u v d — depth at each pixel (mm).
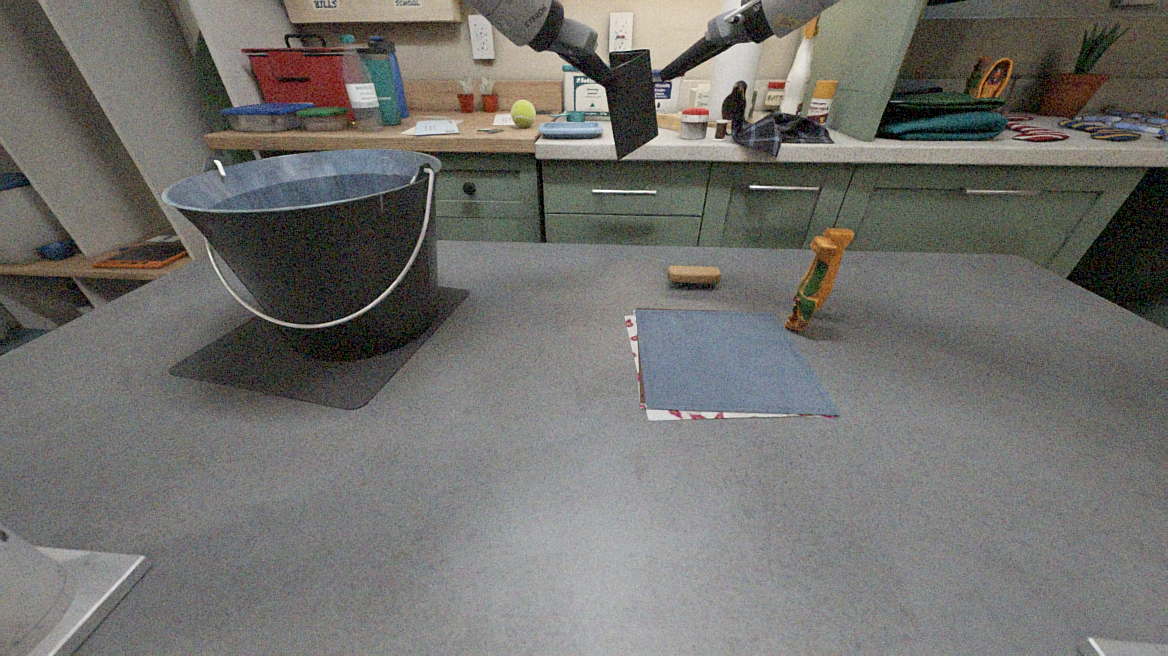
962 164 872
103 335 651
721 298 734
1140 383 541
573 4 1261
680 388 533
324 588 340
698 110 904
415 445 464
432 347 618
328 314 528
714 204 988
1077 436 468
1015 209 942
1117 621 317
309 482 425
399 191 486
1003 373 559
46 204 1496
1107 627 314
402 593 337
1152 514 389
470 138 993
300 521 389
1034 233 968
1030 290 750
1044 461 440
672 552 363
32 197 1459
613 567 353
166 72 1345
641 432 477
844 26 997
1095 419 489
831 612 323
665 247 927
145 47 1283
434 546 369
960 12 1243
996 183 907
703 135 934
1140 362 577
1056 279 785
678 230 1033
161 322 681
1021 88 1266
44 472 437
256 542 373
